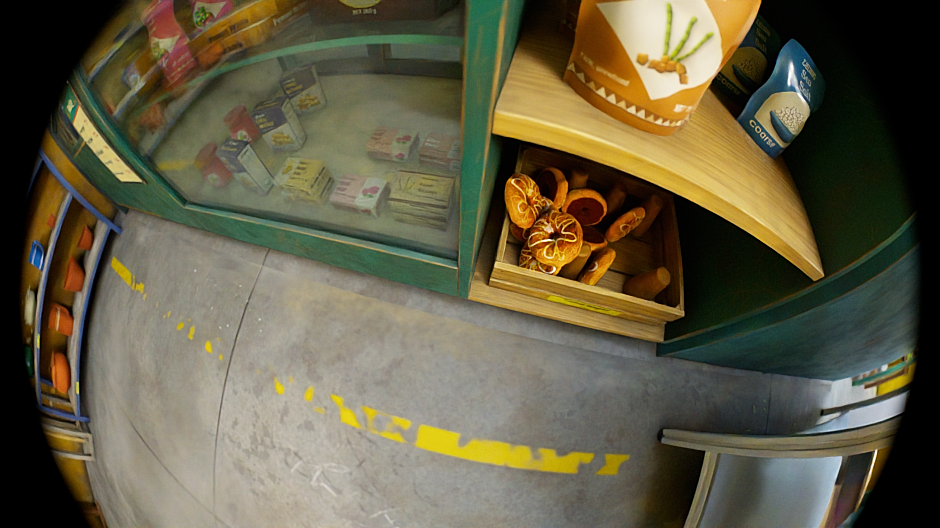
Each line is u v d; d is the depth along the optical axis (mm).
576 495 502
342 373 577
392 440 535
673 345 556
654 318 480
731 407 565
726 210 162
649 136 165
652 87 130
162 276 614
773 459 301
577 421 564
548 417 566
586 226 548
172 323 566
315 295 632
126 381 455
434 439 541
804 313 208
